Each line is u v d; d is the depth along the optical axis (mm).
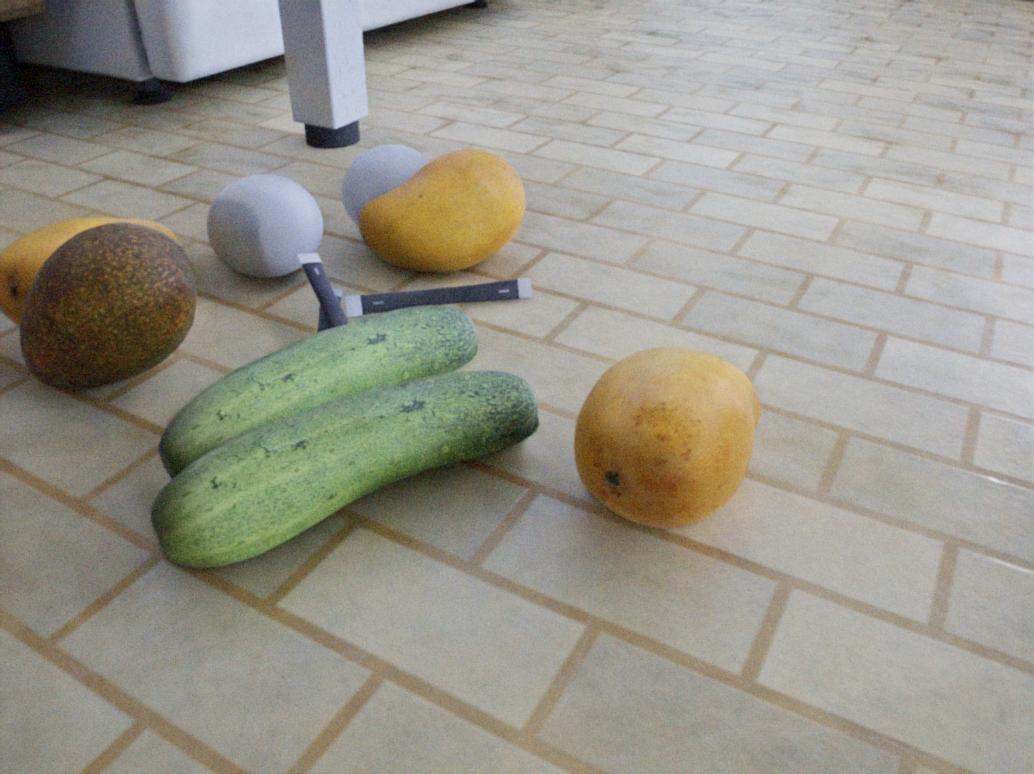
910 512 353
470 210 507
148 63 790
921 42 1187
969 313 501
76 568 321
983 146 780
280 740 261
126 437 391
